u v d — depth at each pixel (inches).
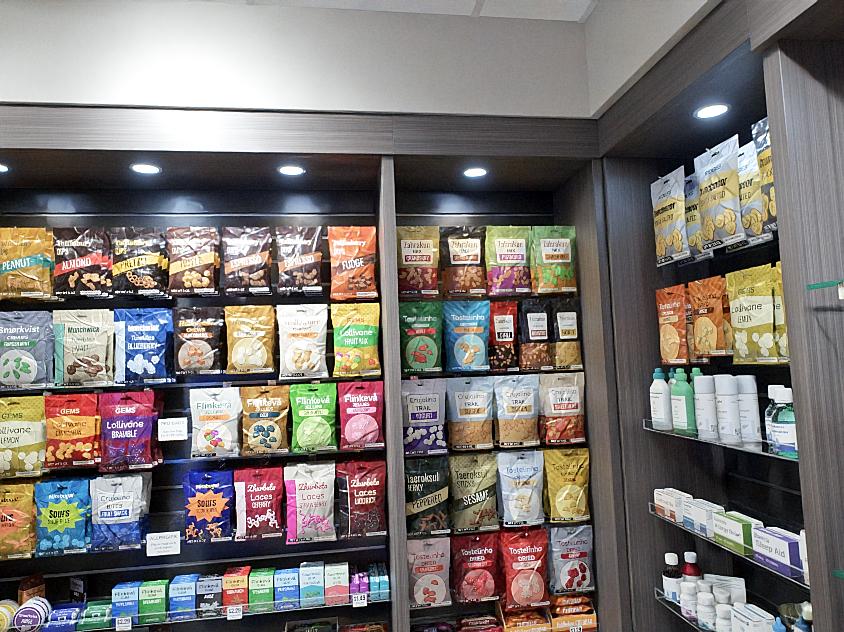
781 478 55.77
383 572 66.37
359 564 70.16
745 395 50.53
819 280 38.28
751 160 52.11
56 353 60.47
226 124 59.47
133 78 57.98
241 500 61.83
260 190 72.24
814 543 37.48
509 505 65.87
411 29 62.79
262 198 72.19
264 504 61.94
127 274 61.76
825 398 37.60
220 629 67.23
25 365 59.49
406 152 62.05
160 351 61.88
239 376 69.96
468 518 64.92
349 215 74.14
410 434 64.85
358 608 69.70
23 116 56.61
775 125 39.84
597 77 62.98
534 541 66.40
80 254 61.44
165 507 67.48
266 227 64.96
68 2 57.68
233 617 60.90
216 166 63.50
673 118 55.25
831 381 37.77
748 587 60.74
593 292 66.28
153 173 64.62
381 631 64.81
